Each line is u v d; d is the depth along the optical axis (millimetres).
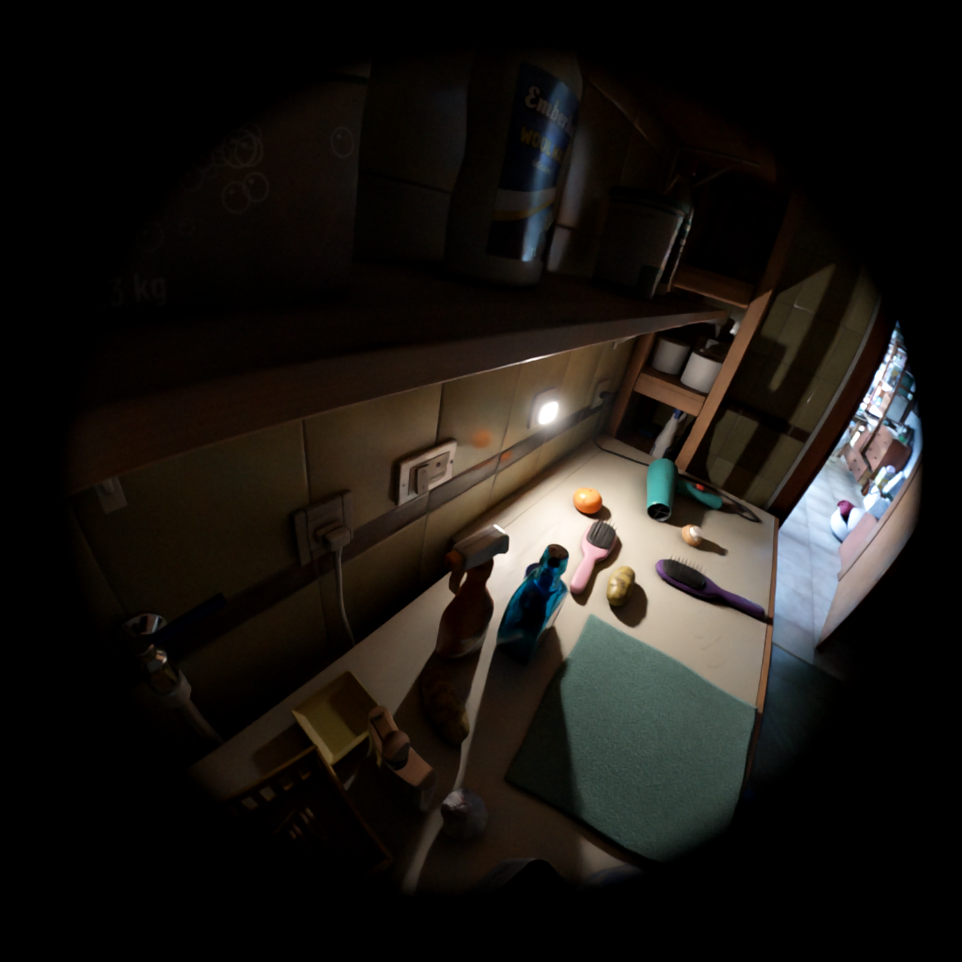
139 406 72
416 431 506
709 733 487
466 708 477
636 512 929
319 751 333
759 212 1181
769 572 822
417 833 350
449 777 404
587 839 366
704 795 412
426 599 609
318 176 133
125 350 89
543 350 208
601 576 724
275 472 360
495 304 231
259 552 387
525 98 219
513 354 185
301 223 138
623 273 480
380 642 532
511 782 408
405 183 324
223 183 108
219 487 319
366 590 589
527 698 502
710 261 1022
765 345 1331
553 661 557
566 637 596
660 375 1184
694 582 724
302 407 106
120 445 72
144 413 73
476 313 197
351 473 446
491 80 214
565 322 224
